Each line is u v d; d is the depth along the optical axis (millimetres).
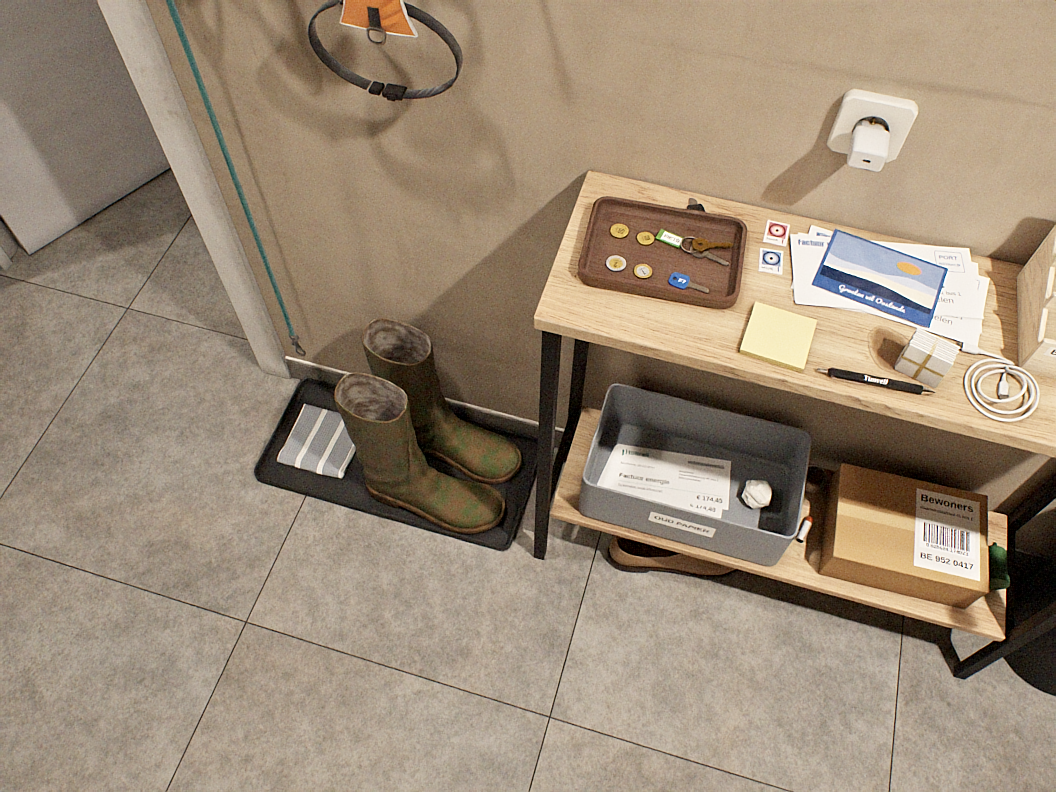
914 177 1067
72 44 1914
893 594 1495
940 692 1623
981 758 1563
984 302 1085
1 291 2099
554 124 1164
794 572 1514
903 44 933
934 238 1135
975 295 1088
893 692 1623
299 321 1779
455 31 1087
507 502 1815
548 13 1028
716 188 1173
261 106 1296
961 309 1076
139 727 1580
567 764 1554
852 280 1097
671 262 1110
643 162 1173
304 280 1649
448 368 1761
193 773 1540
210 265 2146
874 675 1639
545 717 1596
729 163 1132
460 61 1044
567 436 1673
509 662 1647
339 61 1181
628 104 1102
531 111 1157
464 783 1536
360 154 1320
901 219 1126
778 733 1584
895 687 1627
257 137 1356
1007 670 1645
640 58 1042
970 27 897
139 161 2225
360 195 1399
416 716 1595
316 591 1716
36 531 1777
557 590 1721
